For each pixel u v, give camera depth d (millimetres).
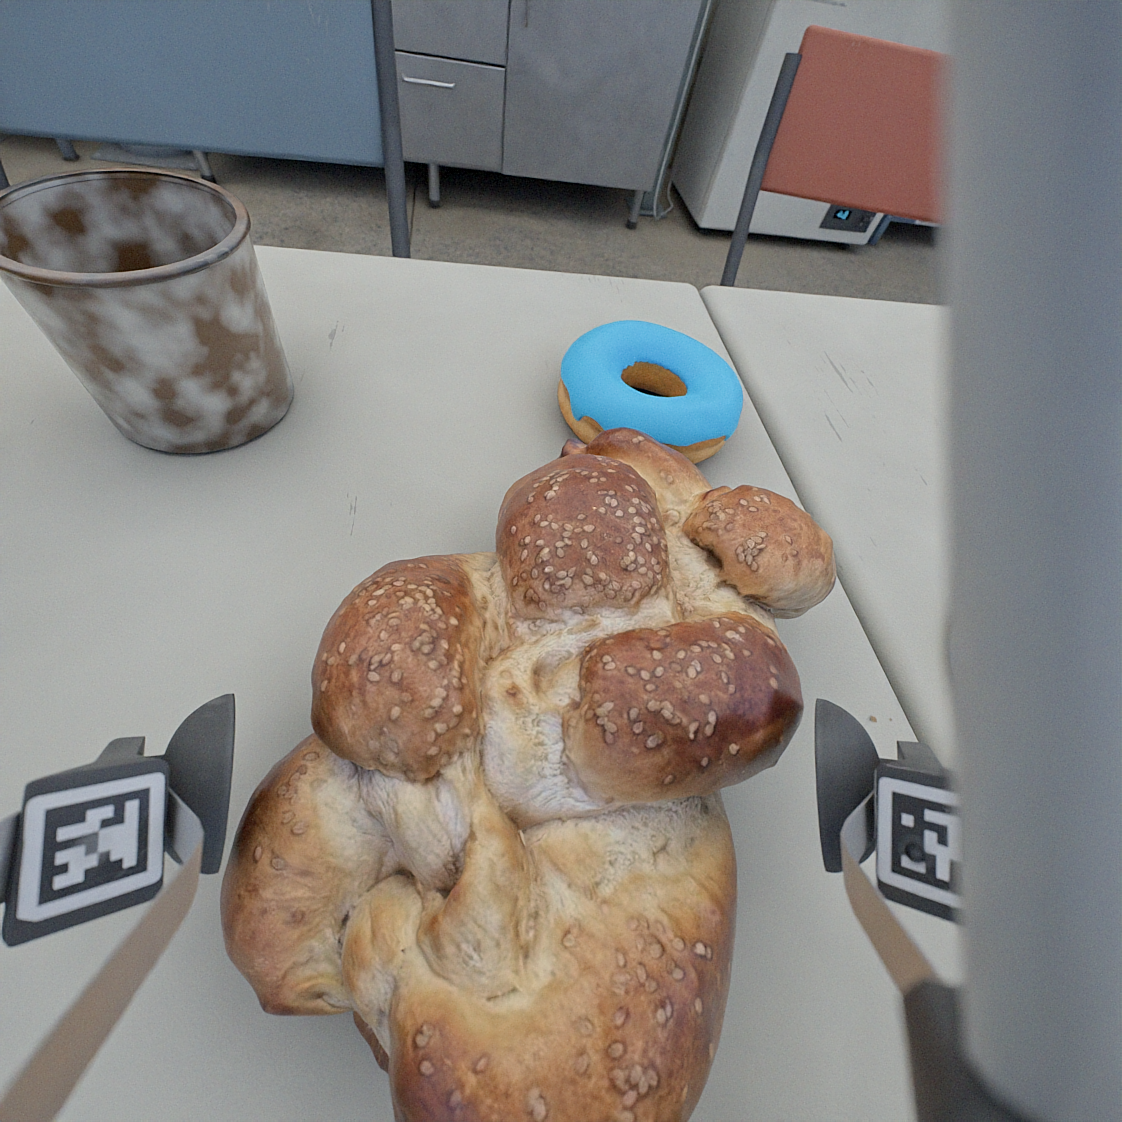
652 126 1835
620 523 146
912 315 403
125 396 198
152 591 189
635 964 103
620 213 2217
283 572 201
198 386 201
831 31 633
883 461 293
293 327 288
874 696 206
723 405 246
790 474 284
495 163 1879
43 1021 124
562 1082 91
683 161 2288
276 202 1860
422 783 117
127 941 53
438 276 339
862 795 111
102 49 505
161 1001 129
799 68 655
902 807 95
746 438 288
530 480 168
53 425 226
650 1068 95
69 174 194
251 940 114
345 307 306
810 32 634
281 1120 120
